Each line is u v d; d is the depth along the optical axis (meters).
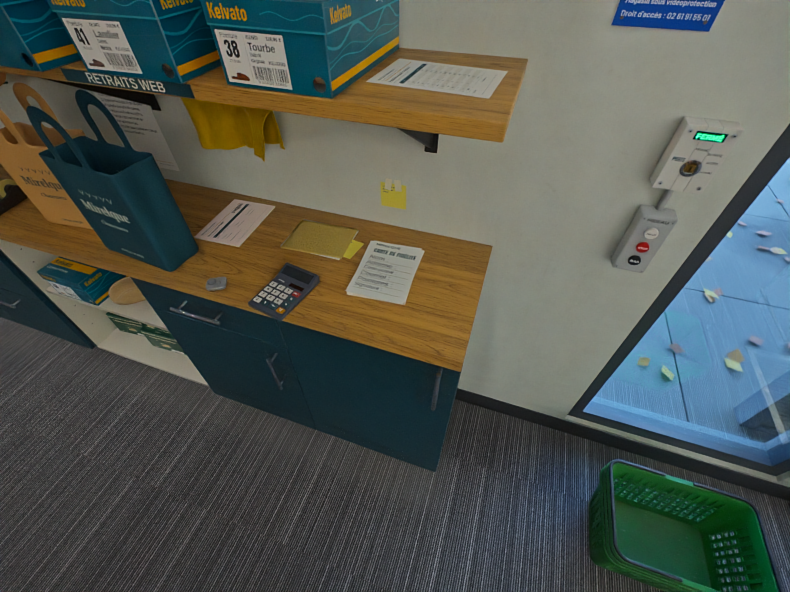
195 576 1.248
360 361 0.984
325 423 1.403
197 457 1.517
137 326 1.740
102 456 1.521
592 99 0.728
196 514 1.375
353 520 1.360
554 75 0.722
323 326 0.859
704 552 1.241
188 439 1.569
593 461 1.502
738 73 0.633
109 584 1.233
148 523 1.355
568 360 1.273
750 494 1.416
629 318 1.065
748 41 0.603
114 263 0.996
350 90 0.592
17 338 1.940
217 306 1.037
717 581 1.166
